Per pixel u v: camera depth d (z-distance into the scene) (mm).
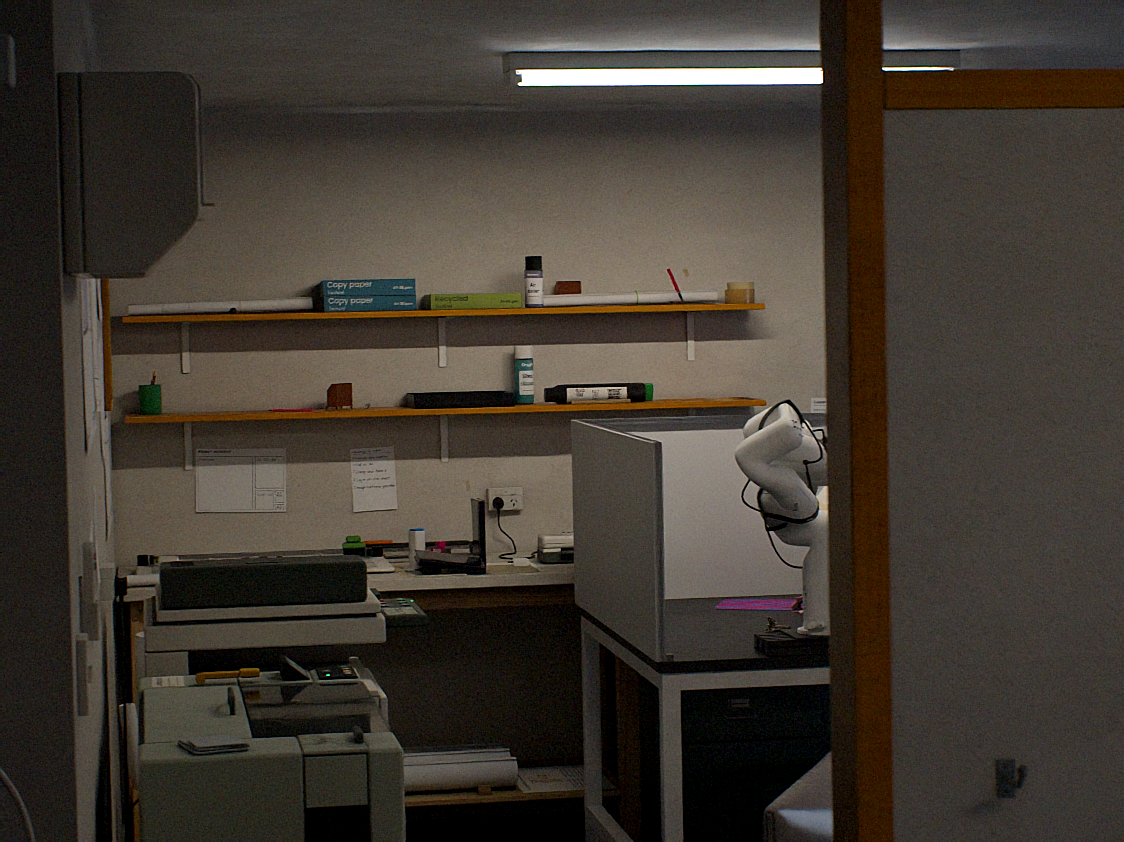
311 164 8375
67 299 3836
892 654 2893
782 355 8667
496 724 8561
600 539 7137
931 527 2894
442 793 7968
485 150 8468
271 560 5964
